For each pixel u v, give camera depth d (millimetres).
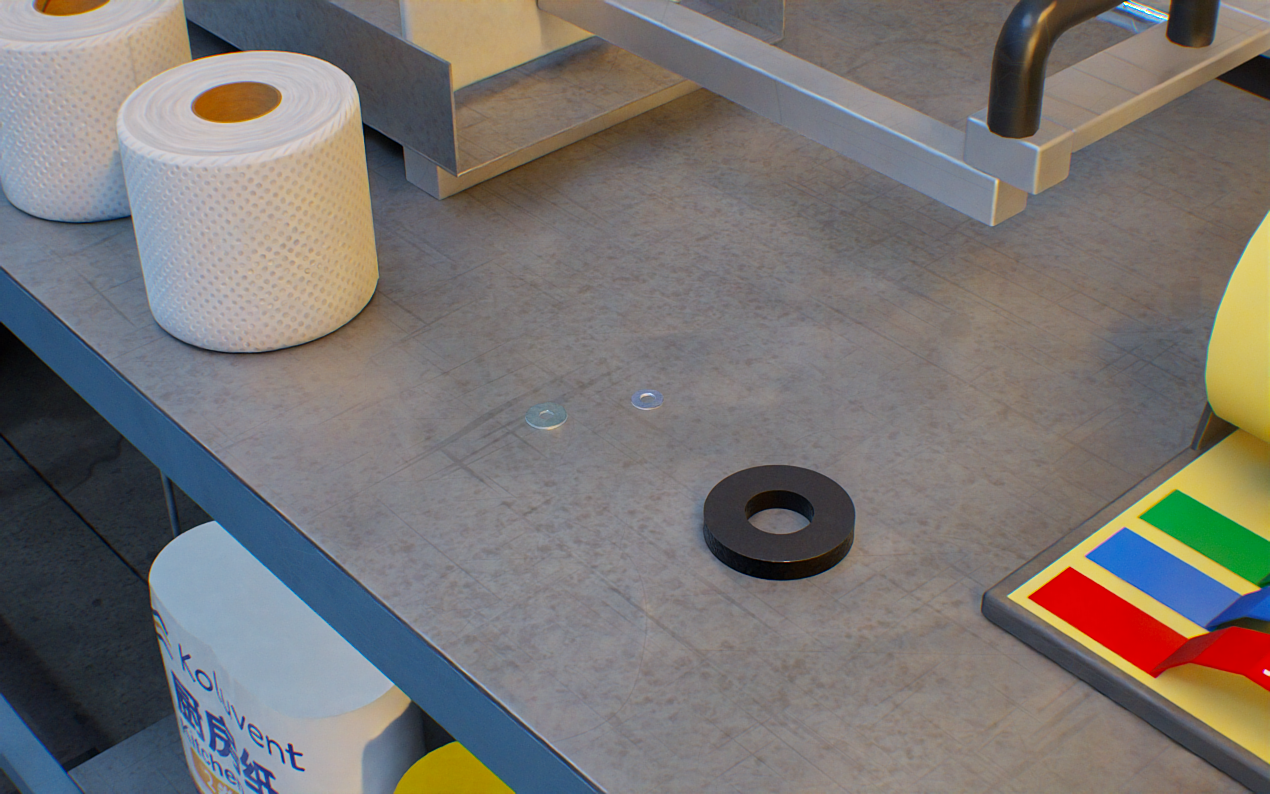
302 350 850
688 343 847
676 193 956
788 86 869
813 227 926
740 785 633
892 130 829
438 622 702
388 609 711
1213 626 670
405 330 861
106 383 862
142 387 830
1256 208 932
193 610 1225
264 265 821
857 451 780
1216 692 644
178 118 822
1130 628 670
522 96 995
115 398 860
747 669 678
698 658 683
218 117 852
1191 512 722
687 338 850
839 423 796
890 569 720
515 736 670
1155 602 682
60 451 2123
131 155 808
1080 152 982
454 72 980
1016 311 862
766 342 846
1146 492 734
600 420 802
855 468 771
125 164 820
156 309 860
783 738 650
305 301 840
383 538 742
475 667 682
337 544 740
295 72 855
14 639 1870
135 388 833
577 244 918
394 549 737
